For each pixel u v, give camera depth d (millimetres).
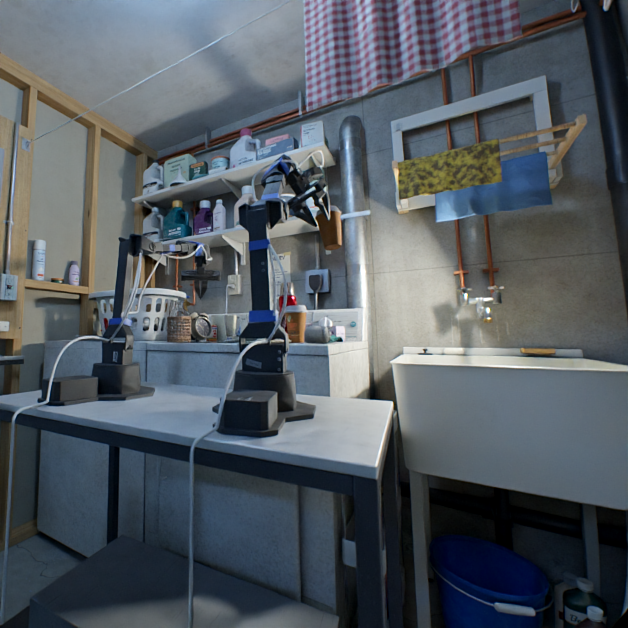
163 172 2274
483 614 915
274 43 1585
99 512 1388
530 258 1342
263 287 737
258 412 550
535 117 1333
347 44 840
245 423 555
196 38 1560
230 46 1604
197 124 2215
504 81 1438
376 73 785
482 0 684
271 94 1930
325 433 557
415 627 1100
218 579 876
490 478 929
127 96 1948
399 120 1596
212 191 2104
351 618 1002
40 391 978
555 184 1285
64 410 732
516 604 885
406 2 767
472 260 1445
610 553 1151
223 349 1139
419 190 1182
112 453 1201
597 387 822
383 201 1663
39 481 1630
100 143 2197
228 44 1592
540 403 878
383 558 870
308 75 886
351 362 1186
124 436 617
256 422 549
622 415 798
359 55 826
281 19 1462
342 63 837
